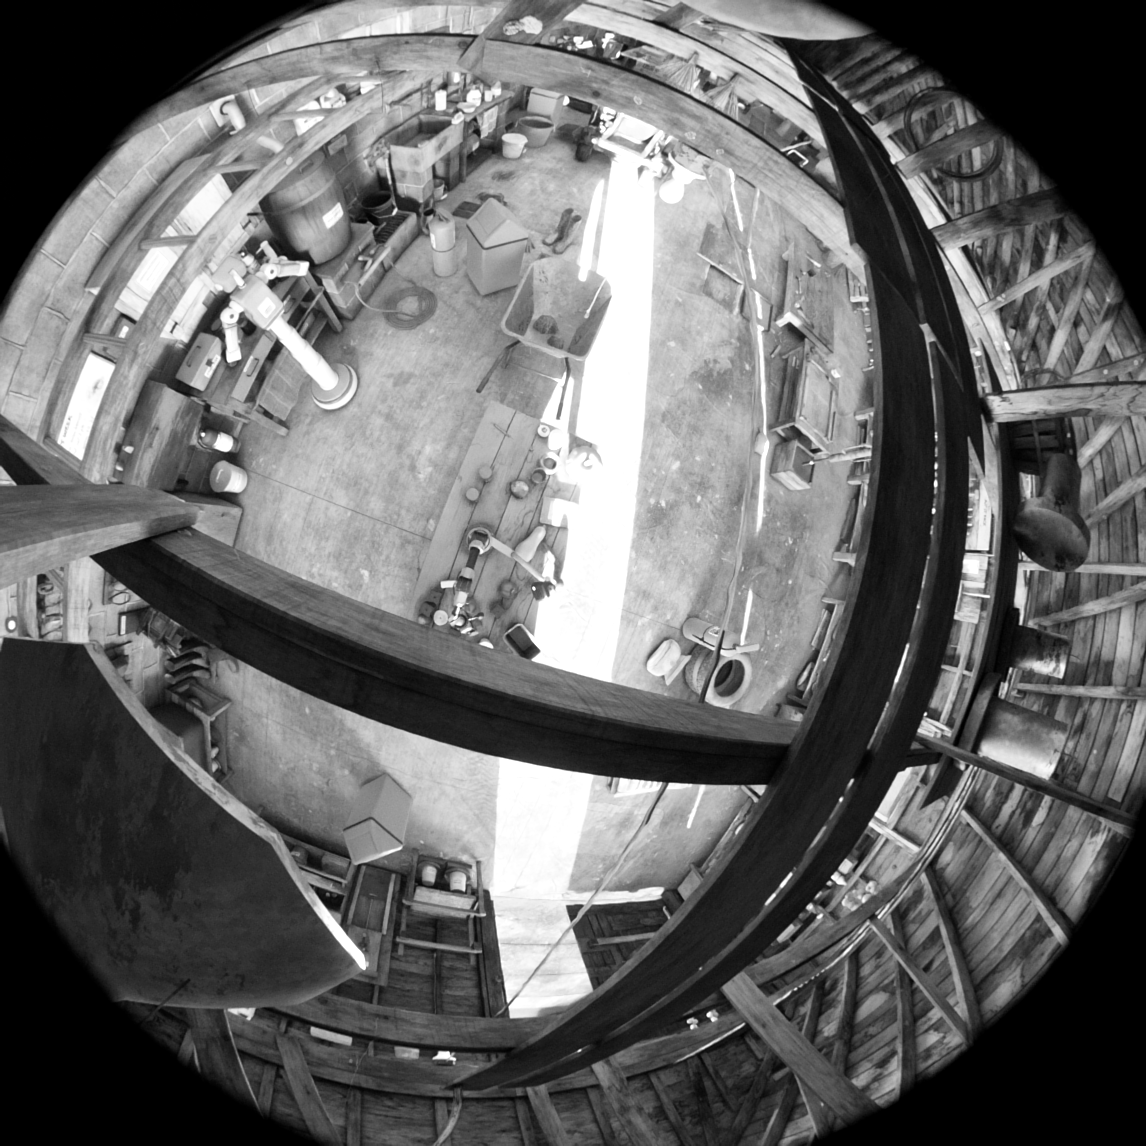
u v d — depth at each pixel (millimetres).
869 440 3321
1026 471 637
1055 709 687
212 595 199
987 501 1932
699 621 2962
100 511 105
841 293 3455
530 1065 374
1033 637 549
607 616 2905
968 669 1902
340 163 1114
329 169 848
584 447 1828
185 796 193
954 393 439
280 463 2165
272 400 1698
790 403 3077
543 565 1953
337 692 240
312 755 2396
